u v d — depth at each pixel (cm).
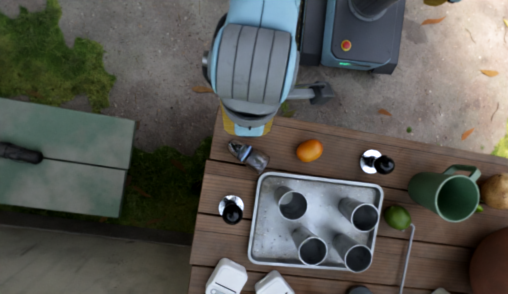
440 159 81.2
